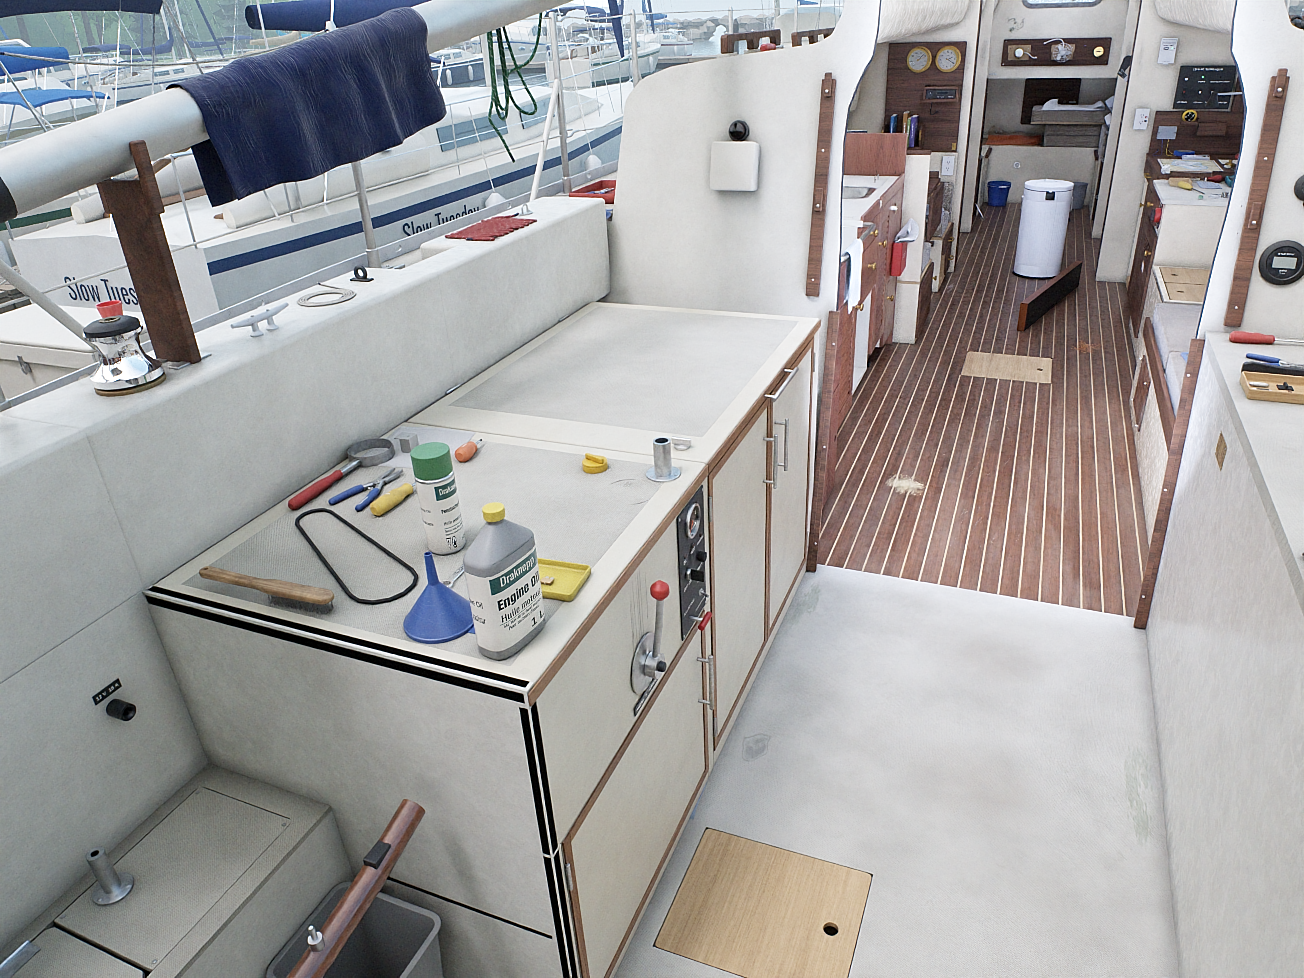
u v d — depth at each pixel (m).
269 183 1.661
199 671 1.556
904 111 5.849
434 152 8.222
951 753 2.249
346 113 1.726
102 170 1.434
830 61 2.599
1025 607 2.772
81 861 1.467
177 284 1.570
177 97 1.503
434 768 1.412
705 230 2.871
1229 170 4.801
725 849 2.025
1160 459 3.065
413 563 1.549
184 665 1.567
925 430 3.949
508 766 1.335
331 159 1.743
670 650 1.798
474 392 2.253
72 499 1.373
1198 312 3.733
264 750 1.594
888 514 3.318
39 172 1.356
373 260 2.417
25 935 1.374
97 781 1.478
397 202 7.270
